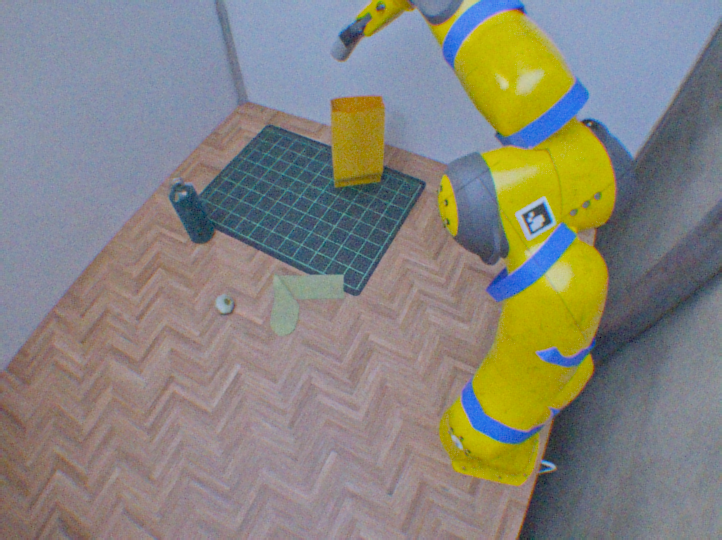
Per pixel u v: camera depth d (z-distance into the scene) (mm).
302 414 928
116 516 806
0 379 959
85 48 867
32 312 1010
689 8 673
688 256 675
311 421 920
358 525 808
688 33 709
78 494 825
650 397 767
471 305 1065
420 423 915
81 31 837
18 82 755
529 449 814
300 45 1205
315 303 1073
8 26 682
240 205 1241
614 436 845
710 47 694
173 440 895
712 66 974
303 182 1286
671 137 1157
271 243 1168
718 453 507
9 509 797
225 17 1223
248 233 1187
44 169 901
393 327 1036
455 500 830
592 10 776
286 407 936
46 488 828
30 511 799
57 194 962
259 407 936
